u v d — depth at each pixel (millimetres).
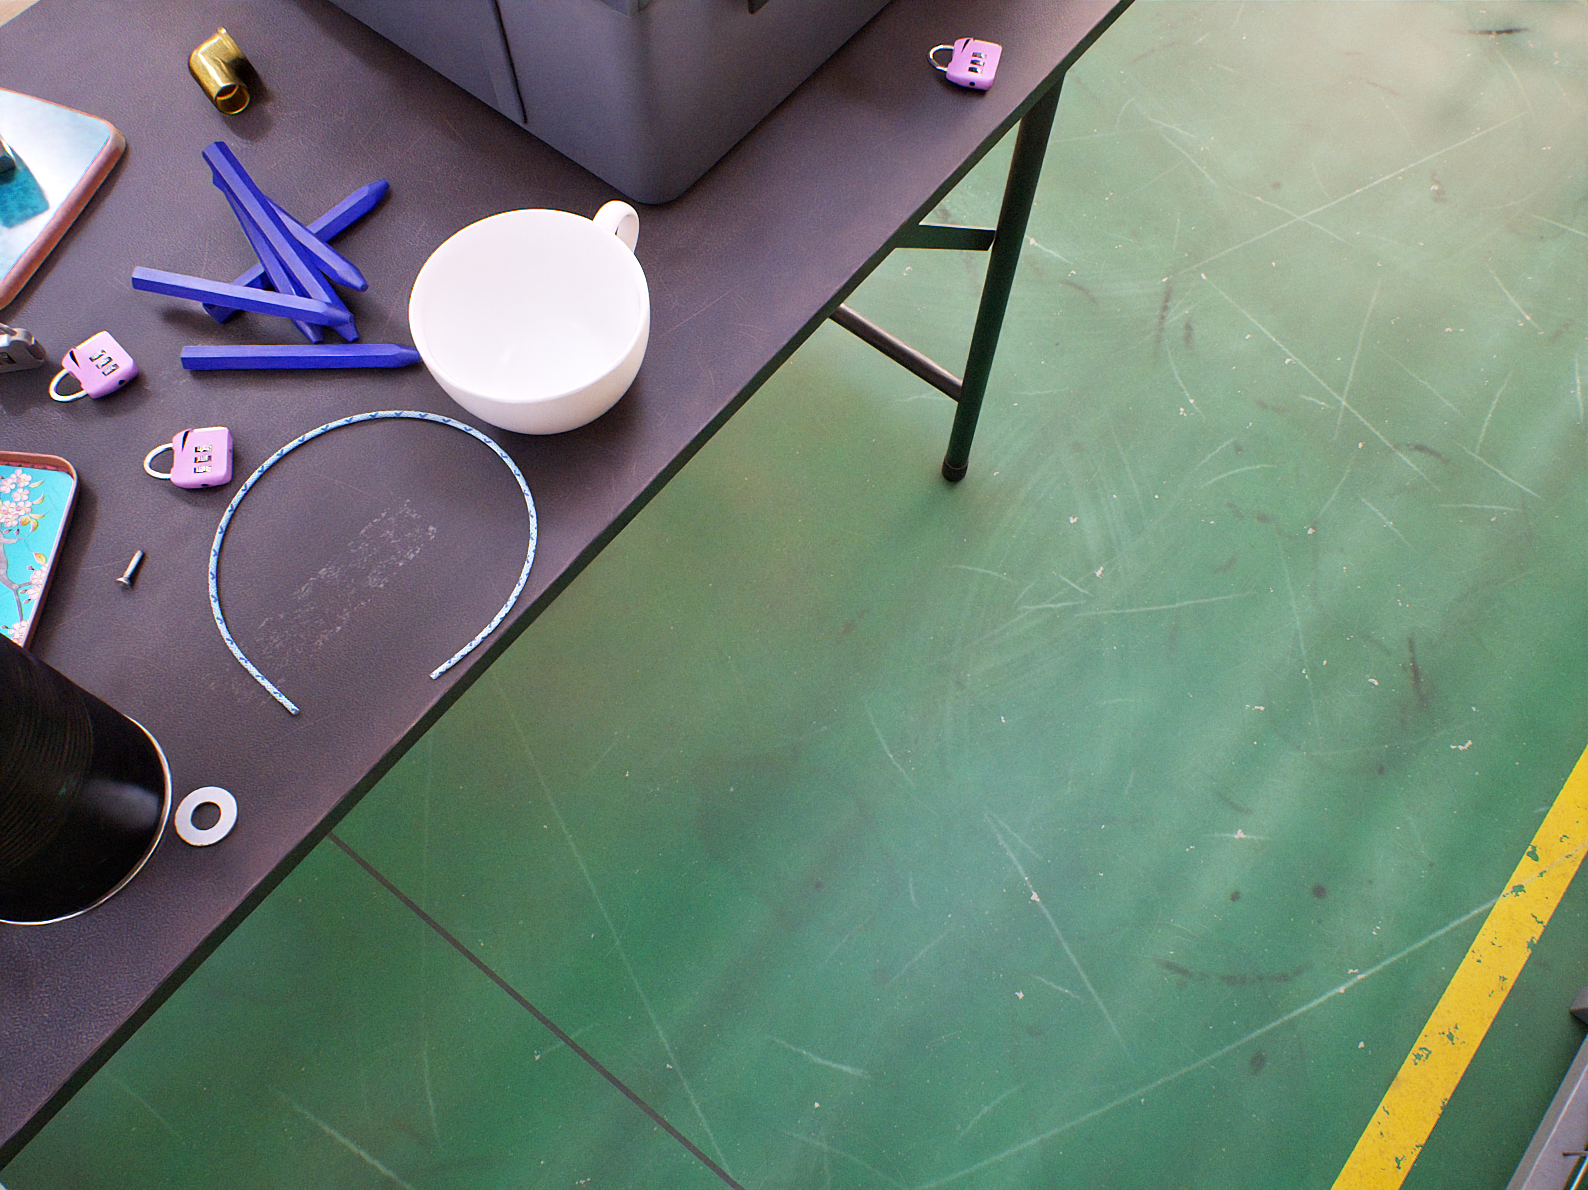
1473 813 1378
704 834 1352
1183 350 1606
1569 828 1373
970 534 1498
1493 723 1419
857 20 763
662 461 662
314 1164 1220
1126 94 1772
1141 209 1693
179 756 596
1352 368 1600
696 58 651
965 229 1078
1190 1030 1284
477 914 1315
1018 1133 1243
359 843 1341
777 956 1304
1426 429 1567
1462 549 1503
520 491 654
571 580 651
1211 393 1582
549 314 683
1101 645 1446
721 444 1539
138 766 560
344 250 711
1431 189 1716
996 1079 1262
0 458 650
